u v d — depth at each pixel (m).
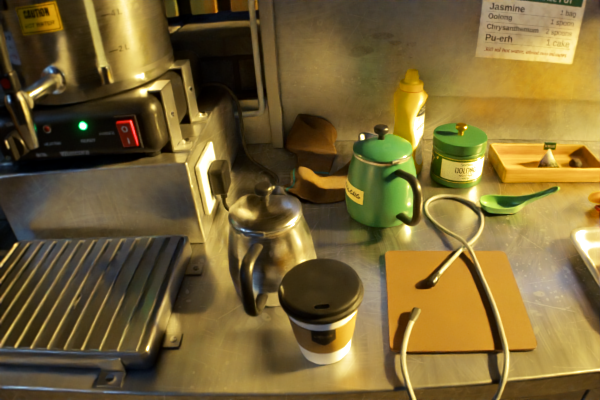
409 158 0.679
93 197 0.622
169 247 0.628
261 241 0.531
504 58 0.859
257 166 0.876
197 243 0.687
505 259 0.653
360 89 0.887
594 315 0.569
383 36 0.826
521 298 0.590
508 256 0.665
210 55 0.866
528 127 0.962
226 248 0.678
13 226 0.642
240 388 0.485
